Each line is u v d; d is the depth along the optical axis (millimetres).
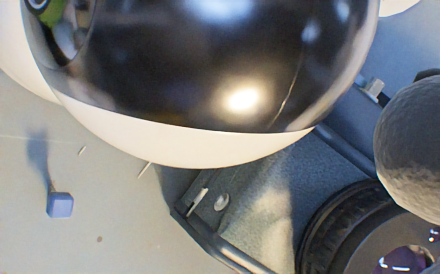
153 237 332
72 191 315
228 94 180
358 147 311
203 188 319
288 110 187
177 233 335
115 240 326
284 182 304
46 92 235
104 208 322
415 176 156
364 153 313
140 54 177
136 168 322
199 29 174
